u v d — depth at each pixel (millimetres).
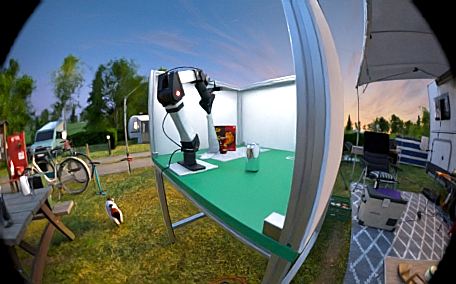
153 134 904
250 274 787
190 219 1203
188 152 645
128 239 1024
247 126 1452
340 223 1174
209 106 789
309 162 165
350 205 1217
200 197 398
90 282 394
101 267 589
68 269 358
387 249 510
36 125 8201
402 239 465
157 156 909
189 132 614
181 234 1243
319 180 150
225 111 1368
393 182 922
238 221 279
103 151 6510
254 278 747
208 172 607
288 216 187
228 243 1148
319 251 886
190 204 1854
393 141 2258
